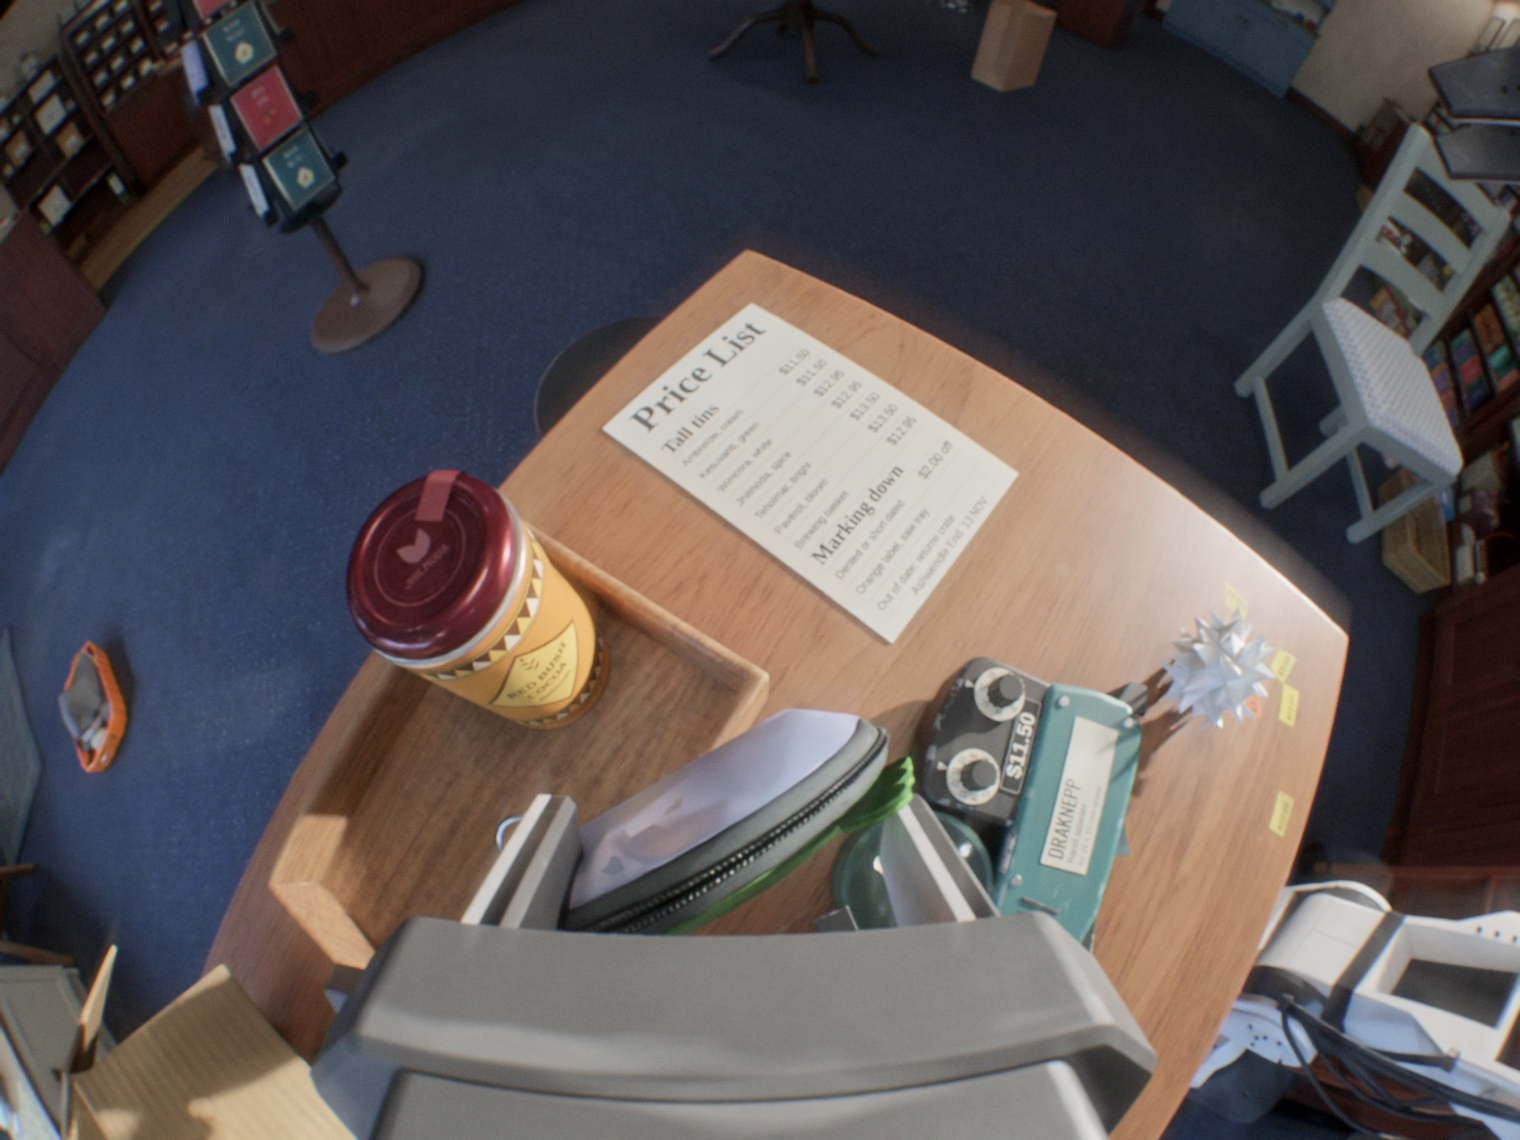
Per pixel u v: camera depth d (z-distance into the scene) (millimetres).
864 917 278
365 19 1578
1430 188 1767
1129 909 292
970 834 260
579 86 1790
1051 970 69
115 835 848
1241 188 2005
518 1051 52
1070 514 359
